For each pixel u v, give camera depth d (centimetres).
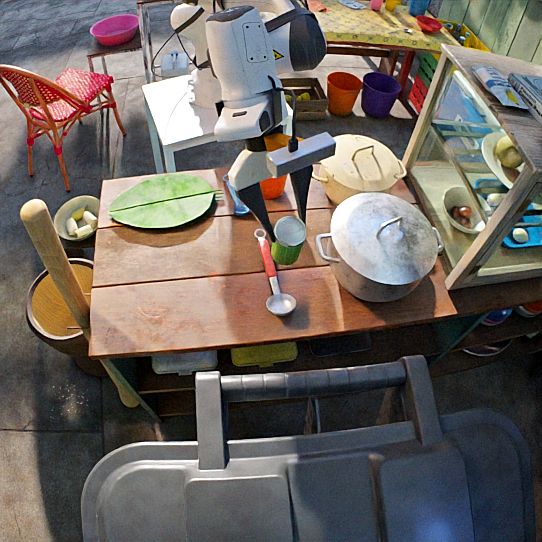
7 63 305.6
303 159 51.7
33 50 315.8
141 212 109.6
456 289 104.8
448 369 166.3
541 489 148.7
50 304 149.8
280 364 129.5
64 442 153.4
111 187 116.0
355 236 90.6
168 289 100.1
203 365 122.3
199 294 100.0
